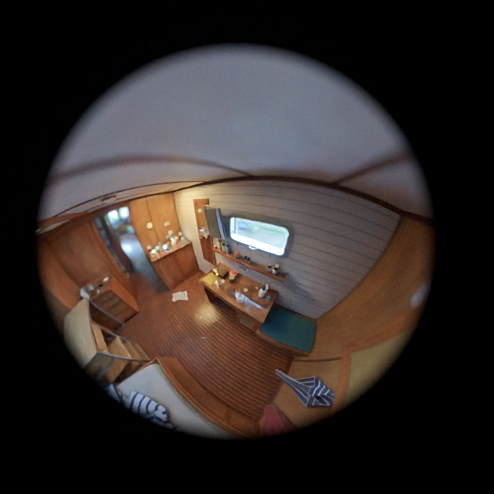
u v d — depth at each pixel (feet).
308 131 0.295
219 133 0.458
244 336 3.566
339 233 1.582
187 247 6.245
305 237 2.188
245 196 2.755
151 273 6.870
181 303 5.011
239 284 3.965
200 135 0.453
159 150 0.505
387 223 0.652
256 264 3.538
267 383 1.420
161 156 0.627
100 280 2.284
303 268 2.522
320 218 1.780
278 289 3.470
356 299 1.285
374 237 0.969
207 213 3.548
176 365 1.676
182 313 4.431
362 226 1.142
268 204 2.457
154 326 3.278
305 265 2.450
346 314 1.373
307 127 0.264
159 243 5.526
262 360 2.420
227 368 2.145
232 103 0.191
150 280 6.178
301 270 2.588
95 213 1.839
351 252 1.475
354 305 1.255
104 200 1.102
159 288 5.701
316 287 2.415
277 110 0.207
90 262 1.845
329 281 2.073
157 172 1.080
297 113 0.189
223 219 3.703
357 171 0.425
